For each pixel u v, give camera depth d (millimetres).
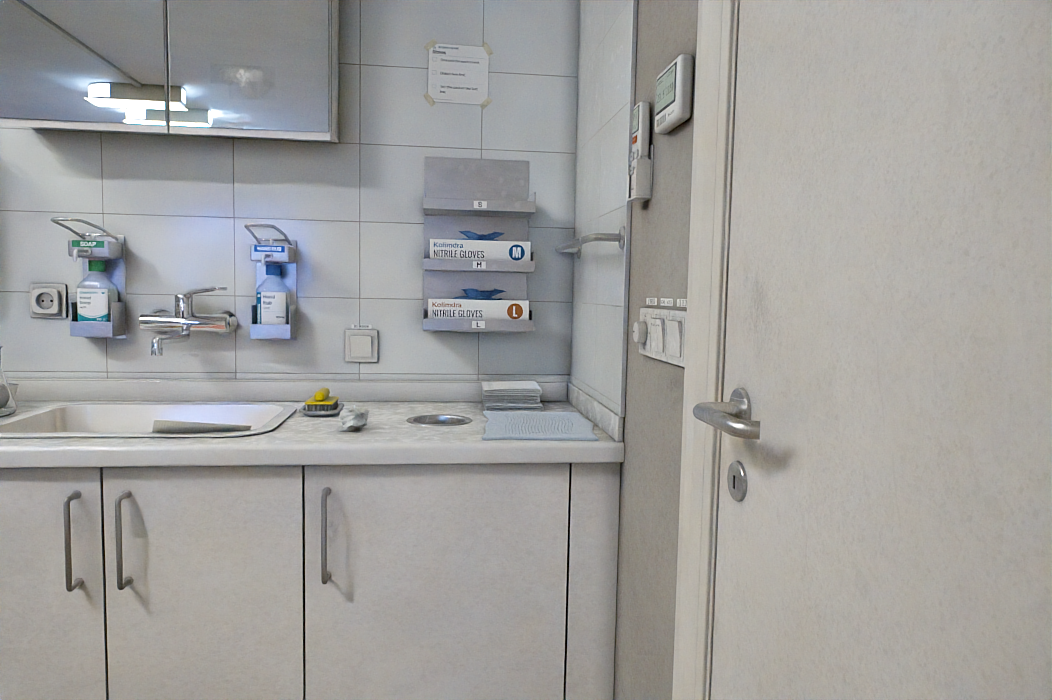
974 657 489
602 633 1450
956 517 507
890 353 582
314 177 1801
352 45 1786
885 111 592
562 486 1413
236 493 1339
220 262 1790
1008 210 464
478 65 1825
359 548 1375
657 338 1156
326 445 1331
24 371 1755
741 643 856
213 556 1343
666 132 1140
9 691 1318
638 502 1304
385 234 1833
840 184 656
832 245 669
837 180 661
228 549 1345
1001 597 466
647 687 1239
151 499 1321
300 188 1799
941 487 522
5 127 1707
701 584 956
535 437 1410
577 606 1439
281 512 1352
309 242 1812
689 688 995
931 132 537
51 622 1317
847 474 641
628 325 1383
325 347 1837
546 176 1870
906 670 559
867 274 614
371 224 1827
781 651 758
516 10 1828
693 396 982
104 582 1329
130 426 1688
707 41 945
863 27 624
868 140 615
